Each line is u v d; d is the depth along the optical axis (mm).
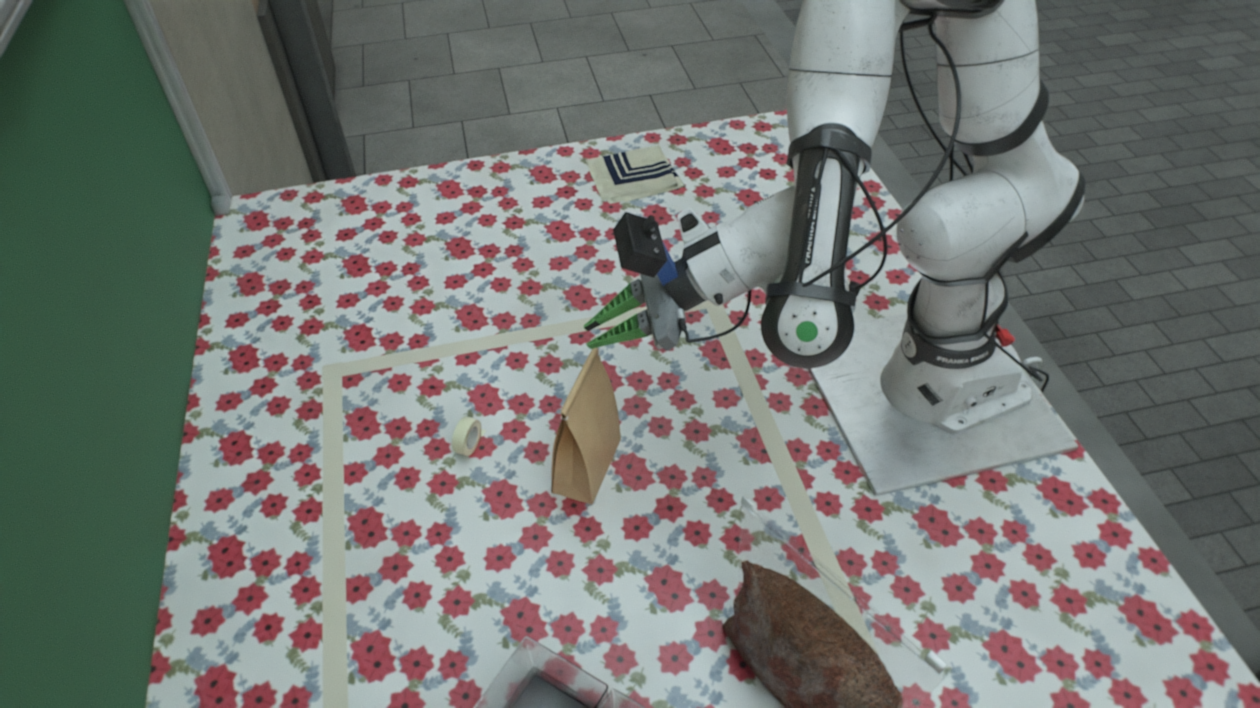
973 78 954
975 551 1128
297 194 1716
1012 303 2699
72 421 974
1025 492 1188
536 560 1137
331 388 1356
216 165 1650
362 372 1378
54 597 868
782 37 3937
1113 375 2483
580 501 1199
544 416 1306
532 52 3903
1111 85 3582
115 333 1131
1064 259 2835
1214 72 3637
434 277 1532
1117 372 2490
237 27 2316
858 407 1287
